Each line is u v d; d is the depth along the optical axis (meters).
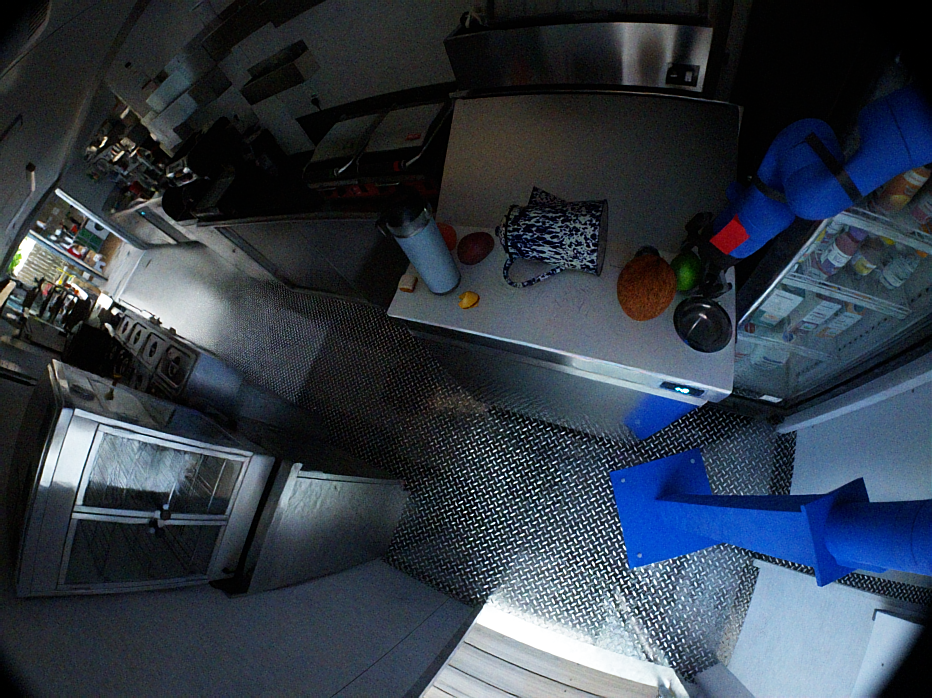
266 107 1.279
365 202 1.130
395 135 0.900
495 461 1.514
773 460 1.078
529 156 0.700
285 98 1.206
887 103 0.109
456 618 1.093
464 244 0.676
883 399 0.566
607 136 0.615
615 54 0.514
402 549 1.481
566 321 0.612
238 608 0.667
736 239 0.336
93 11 0.527
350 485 1.114
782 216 0.263
